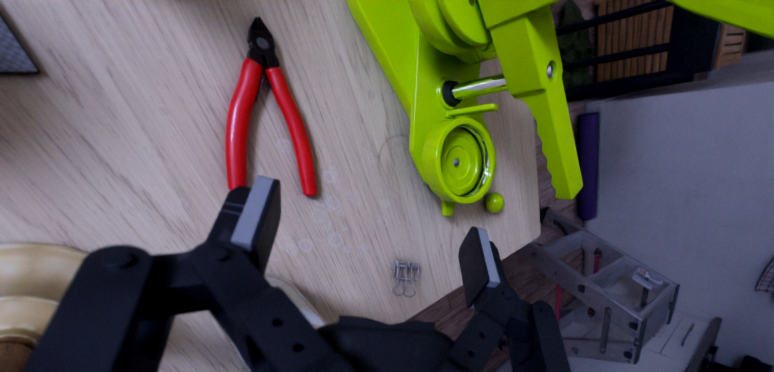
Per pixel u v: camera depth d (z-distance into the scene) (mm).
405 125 330
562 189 314
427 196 373
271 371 80
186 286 86
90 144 192
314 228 295
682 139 1587
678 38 569
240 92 226
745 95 1357
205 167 231
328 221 302
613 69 1694
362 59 284
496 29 228
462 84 303
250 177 251
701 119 1498
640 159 1767
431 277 412
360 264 337
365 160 311
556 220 1700
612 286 2304
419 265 383
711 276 1799
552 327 134
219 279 86
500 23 222
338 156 293
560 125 269
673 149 1634
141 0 191
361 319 99
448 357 96
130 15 189
